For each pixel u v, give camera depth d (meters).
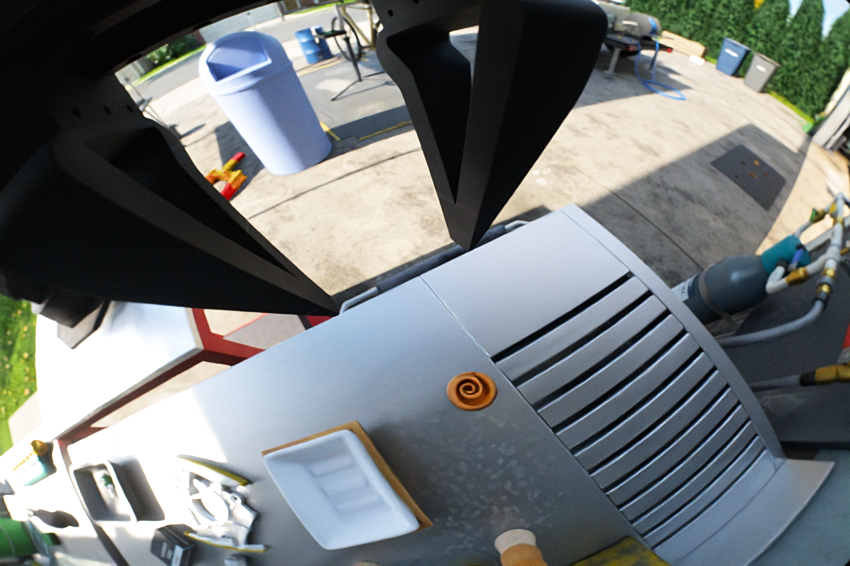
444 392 0.250
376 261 1.316
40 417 1.031
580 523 0.170
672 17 3.019
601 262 0.292
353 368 0.269
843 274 0.259
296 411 0.253
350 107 2.053
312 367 0.273
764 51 1.865
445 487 0.207
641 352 0.242
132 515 0.162
